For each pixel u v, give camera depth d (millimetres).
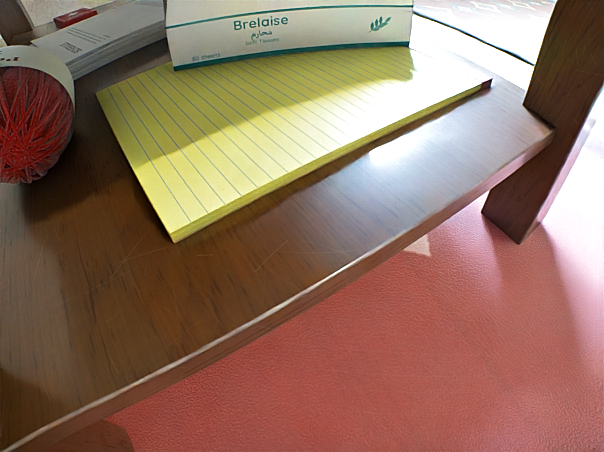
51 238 177
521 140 232
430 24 852
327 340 283
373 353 274
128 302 151
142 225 183
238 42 287
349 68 286
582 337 263
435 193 194
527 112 261
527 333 274
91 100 290
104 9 591
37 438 109
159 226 182
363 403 246
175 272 162
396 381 257
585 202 383
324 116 234
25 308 145
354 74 278
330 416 241
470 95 274
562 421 217
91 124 259
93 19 443
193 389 254
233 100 252
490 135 234
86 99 293
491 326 282
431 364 264
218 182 192
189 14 258
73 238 177
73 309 147
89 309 148
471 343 273
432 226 194
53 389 120
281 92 258
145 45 378
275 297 153
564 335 267
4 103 157
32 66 182
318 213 186
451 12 948
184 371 139
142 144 220
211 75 284
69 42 369
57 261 166
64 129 199
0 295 150
